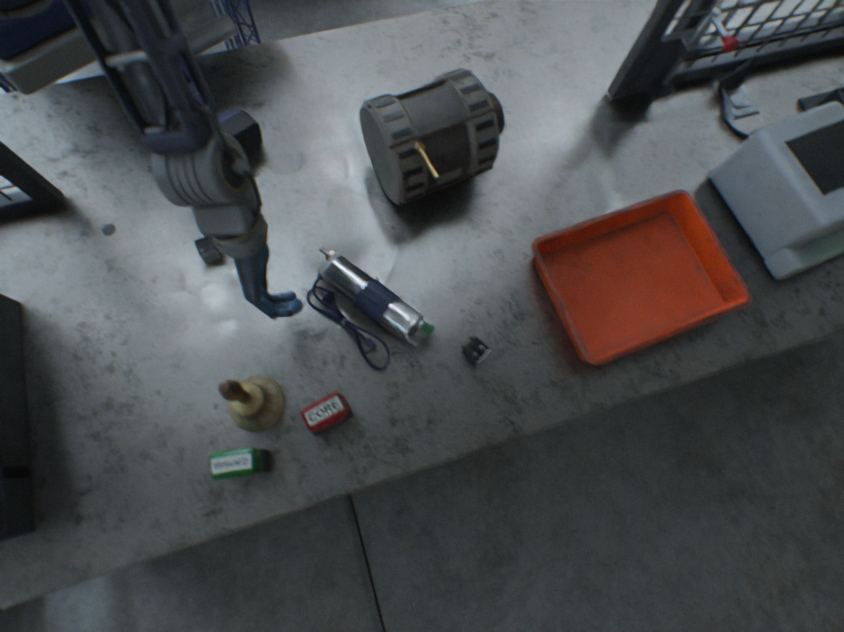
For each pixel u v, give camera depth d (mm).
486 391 761
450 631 1497
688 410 1737
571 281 819
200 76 473
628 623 1530
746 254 856
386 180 792
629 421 1714
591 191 876
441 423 743
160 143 474
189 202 517
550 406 759
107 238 800
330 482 710
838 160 754
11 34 657
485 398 757
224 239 566
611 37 983
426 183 754
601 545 1591
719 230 867
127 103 455
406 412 745
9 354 708
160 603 1478
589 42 977
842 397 1782
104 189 826
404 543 1561
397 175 721
